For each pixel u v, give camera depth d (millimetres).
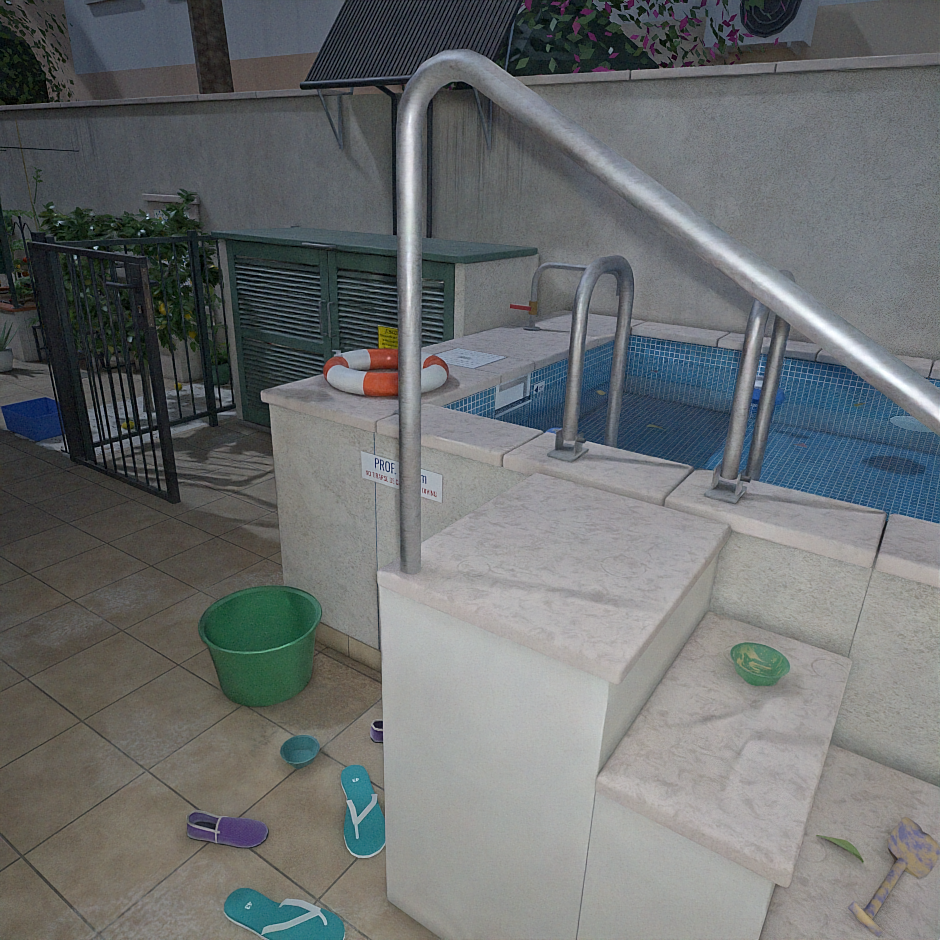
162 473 3878
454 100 3885
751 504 1551
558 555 1351
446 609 1208
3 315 5955
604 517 1512
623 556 1355
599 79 3398
